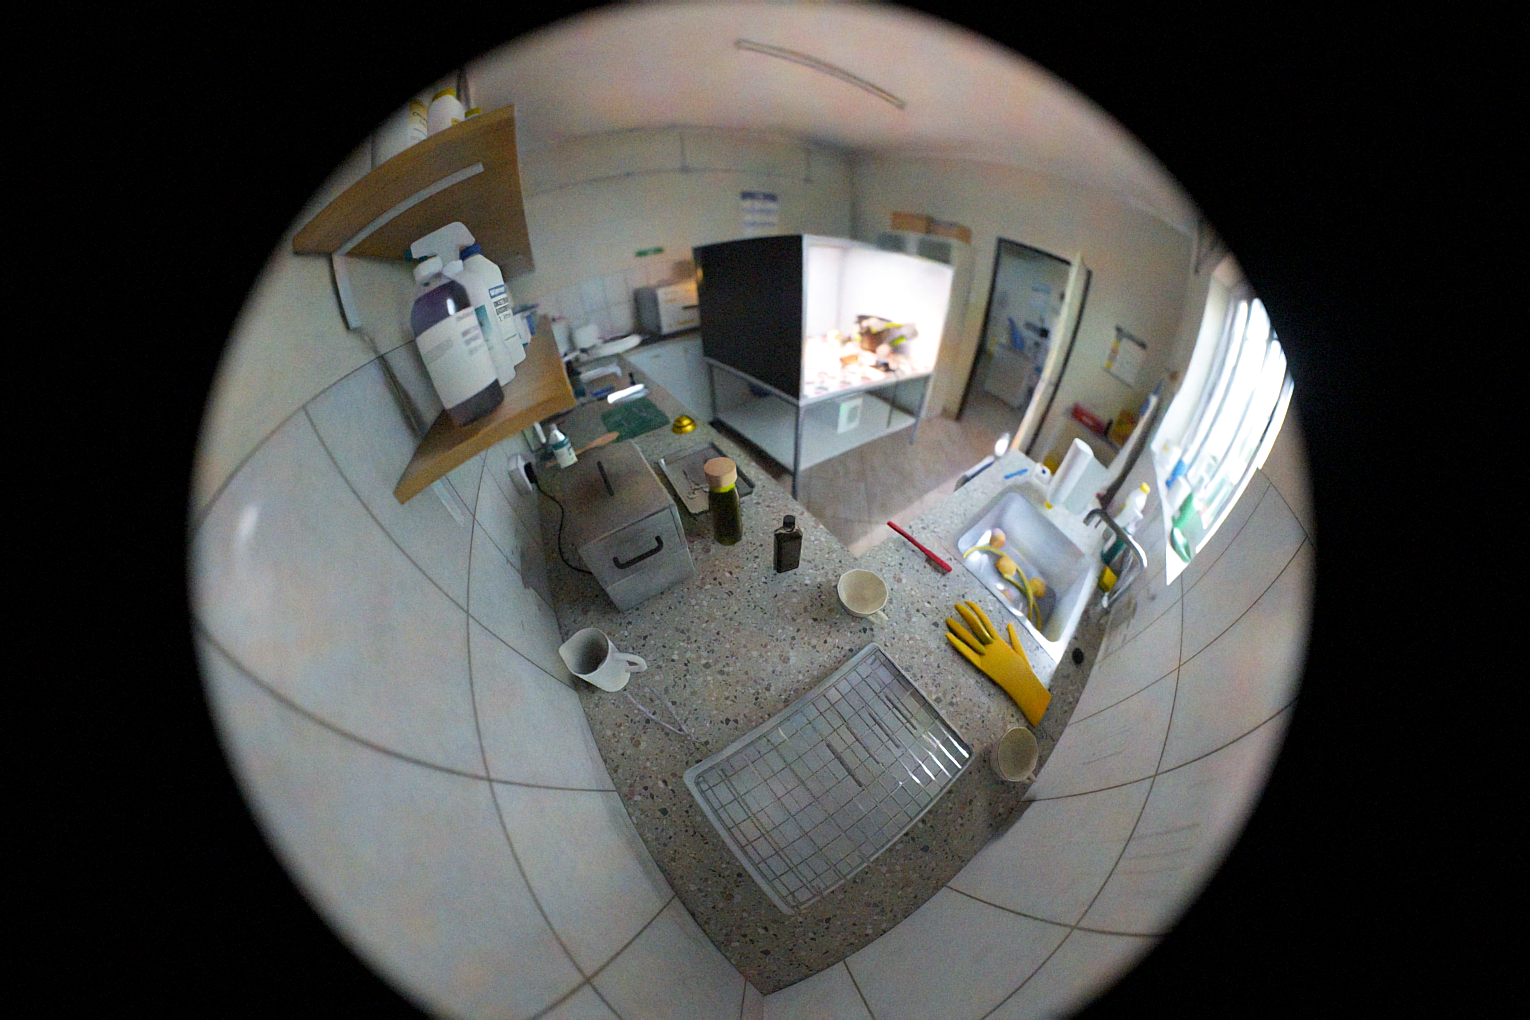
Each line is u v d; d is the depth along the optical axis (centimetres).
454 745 16.2
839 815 37.8
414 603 19.3
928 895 26.1
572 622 61.5
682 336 201.6
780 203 195.9
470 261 23.5
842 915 26.5
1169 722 12.3
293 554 5.6
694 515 79.0
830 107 69.1
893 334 212.9
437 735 14.9
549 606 60.8
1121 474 108.6
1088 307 105.1
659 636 59.4
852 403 211.5
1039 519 77.4
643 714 49.9
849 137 114.6
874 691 46.0
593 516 50.3
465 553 33.4
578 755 37.5
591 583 67.7
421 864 5.5
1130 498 54.6
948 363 247.0
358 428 13.8
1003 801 33.8
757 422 238.2
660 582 61.6
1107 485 116.1
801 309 118.0
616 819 34.2
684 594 65.3
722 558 70.7
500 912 7.6
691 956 18.2
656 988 9.8
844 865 32.3
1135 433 92.2
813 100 62.5
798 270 104.8
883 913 25.6
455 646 23.6
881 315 210.5
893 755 39.3
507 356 31.6
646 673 54.7
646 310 205.5
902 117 61.7
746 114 87.0
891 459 241.7
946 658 53.0
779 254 106.0
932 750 42.5
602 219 147.8
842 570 67.3
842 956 21.0
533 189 96.6
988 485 84.5
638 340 91.6
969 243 151.8
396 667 13.8
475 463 45.9
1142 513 59.0
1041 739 39.0
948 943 13.6
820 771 42.7
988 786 36.4
